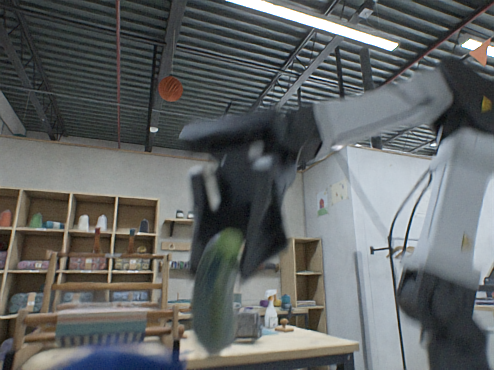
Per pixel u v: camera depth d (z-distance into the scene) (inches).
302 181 166.09
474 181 16.42
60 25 148.95
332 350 55.26
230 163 14.73
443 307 14.40
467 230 15.80
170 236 135.42
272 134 13.15
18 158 122.84
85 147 132.59
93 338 45.49
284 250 13.98
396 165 141.95
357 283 120.92
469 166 16.60
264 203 13.04
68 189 126.26
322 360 55.03
